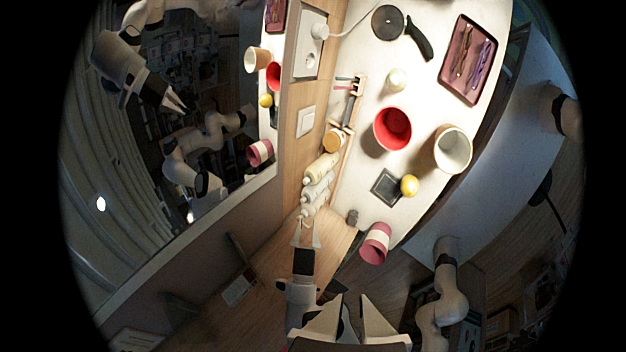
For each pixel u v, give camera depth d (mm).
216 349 228
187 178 188
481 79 217
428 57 284
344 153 579
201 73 147
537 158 168
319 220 700
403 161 459
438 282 432
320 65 399
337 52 433
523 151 222
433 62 291
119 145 70
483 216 411
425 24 256
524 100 171
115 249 63
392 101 409
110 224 60
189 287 253
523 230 547
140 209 114
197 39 117
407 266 1743
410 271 1742
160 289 162
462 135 273
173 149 151
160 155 134
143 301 108
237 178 297
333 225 695
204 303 323
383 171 508
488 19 128
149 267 130
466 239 493
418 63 318
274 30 208
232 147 255
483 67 187
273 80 267
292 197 631
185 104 145
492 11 106
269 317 372
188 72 130
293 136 453
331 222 705
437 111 337
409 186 413
